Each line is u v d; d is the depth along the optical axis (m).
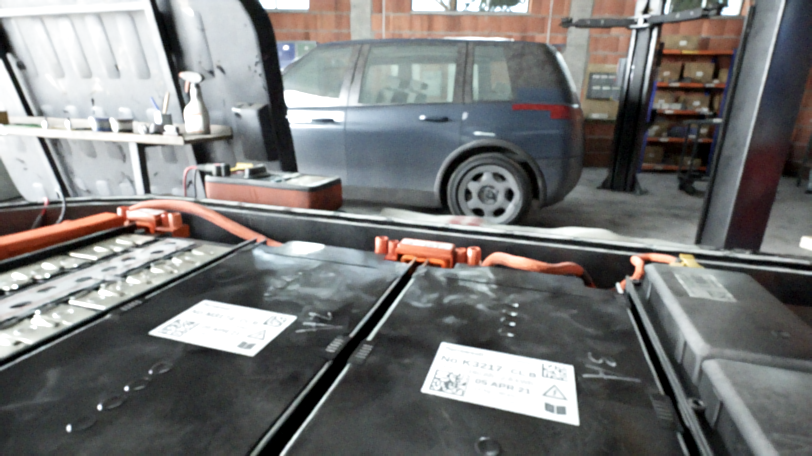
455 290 0.349
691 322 0.246
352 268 0.390
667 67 6.376
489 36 6.575
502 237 0.481
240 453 0.186
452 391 0.228
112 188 2.461
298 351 0.261
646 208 4.439
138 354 0.255
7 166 2.647
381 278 0.370
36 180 2.628
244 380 0.234
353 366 0.248
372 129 3.417
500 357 0.259
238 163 2.110
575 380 0.240
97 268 0.401
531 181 3.512
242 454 0.186
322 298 0.331
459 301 0.330
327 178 0.657
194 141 1.752
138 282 0.372
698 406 0.208
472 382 0.236
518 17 6.480
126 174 2.374
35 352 0.255
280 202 0.607
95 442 0.190
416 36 6.618
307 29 6.654
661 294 0.291
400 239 0.506
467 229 0.496
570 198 4.826
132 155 1.813
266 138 1.938
